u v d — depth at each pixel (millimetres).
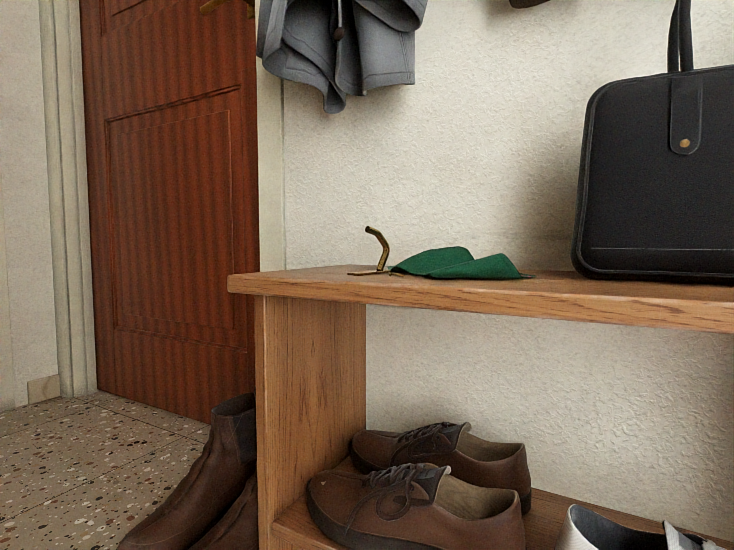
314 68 624
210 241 1048
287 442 540
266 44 568
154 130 1132
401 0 589
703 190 369
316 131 784
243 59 950
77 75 1262
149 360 1198
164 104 1104
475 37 629
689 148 373
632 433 559
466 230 654
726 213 362
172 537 623
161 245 1147
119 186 1228
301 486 570
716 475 517
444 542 431
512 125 611
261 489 515
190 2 1025
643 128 394
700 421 522
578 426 591
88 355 1316
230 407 805
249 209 969
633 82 405
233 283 496
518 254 617
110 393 1332
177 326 1142
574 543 386
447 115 658
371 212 736
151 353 1192
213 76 1001
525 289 345
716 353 510
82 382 1313
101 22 1222
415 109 684
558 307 322
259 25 650
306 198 805
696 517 530
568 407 596
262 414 507
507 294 340
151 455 944
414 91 683
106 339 1303
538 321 609
